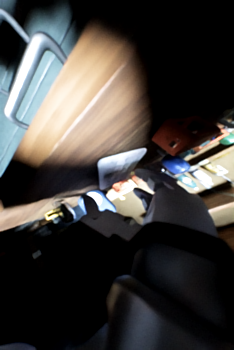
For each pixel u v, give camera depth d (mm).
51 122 58
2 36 177
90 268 776
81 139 63
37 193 104
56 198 153
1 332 1729
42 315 1385
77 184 140
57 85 54
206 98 92
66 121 52
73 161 81
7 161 194
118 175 176
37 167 68
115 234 64
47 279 1428
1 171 211
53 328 1272
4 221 134
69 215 137
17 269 1651
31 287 1546
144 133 95
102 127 62
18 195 88
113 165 118
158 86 54
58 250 3746
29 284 1572
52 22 116
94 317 994
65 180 108
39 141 65
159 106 70
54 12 114
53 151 60
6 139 191
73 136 57
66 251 3903
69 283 2108
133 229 65
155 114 76
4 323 1924
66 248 3984
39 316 1426
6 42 171
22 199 99
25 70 82
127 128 75
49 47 78
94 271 759
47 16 120
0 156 209
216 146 527
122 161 121
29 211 147
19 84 88
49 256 3432
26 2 138
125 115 62
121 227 67
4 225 150
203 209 53
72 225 1070
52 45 77
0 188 101
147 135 104
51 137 59
